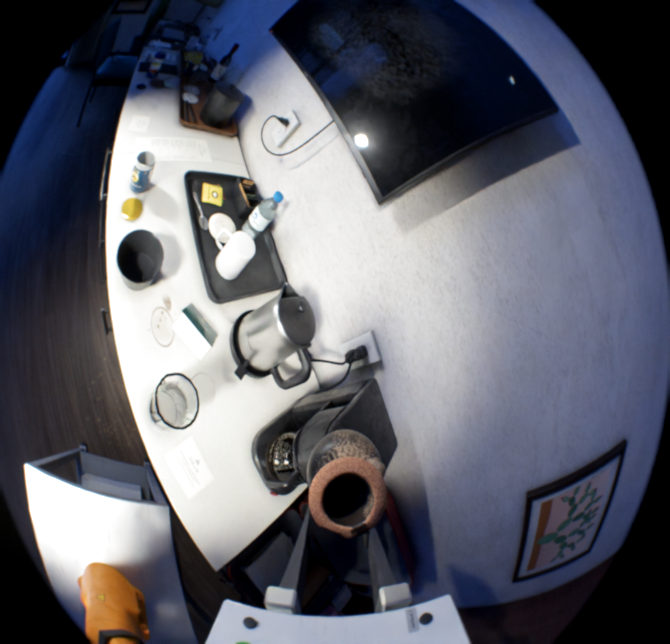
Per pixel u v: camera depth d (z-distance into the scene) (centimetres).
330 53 41.1
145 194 42.9
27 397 30.6
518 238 35.4
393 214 52.7
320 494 13.2
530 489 38.4
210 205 59.6
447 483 56.2
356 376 69.1
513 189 33.1
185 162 55.0
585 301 25.5
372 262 59.0
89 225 76.4
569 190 22.5
